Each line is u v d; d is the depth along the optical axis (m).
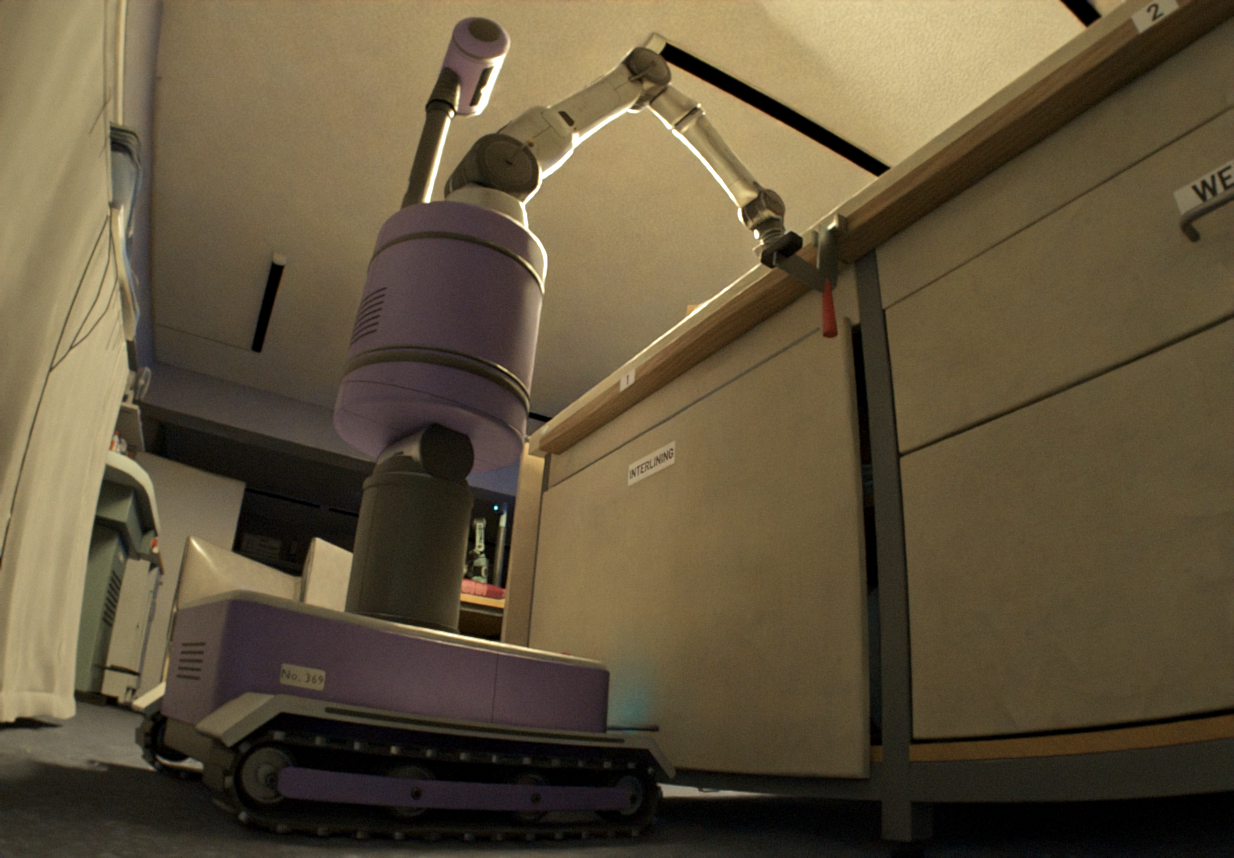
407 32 2.486
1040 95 0.729
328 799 0.668
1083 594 0.623
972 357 0.809
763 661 0.953
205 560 2.721
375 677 0.826
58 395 0.960
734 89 2.645
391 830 0.699
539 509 1.768
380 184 3.254
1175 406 0.587
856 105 2.722
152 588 3.977
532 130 1.404
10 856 0.308
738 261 3.694
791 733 0.870
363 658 0.822
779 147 2.965
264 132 2.931
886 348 0.936
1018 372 0.750
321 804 0.909
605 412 1.515
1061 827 0.868
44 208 0.695
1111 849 0.636
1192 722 0.501
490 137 1.314
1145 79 0.669
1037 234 0.764
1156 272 0.629
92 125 0.770
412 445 1.068
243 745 0.619
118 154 1.109
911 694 0.766
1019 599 0.681
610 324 4.296
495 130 2.946
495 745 0.912
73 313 0.948
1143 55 0.647
